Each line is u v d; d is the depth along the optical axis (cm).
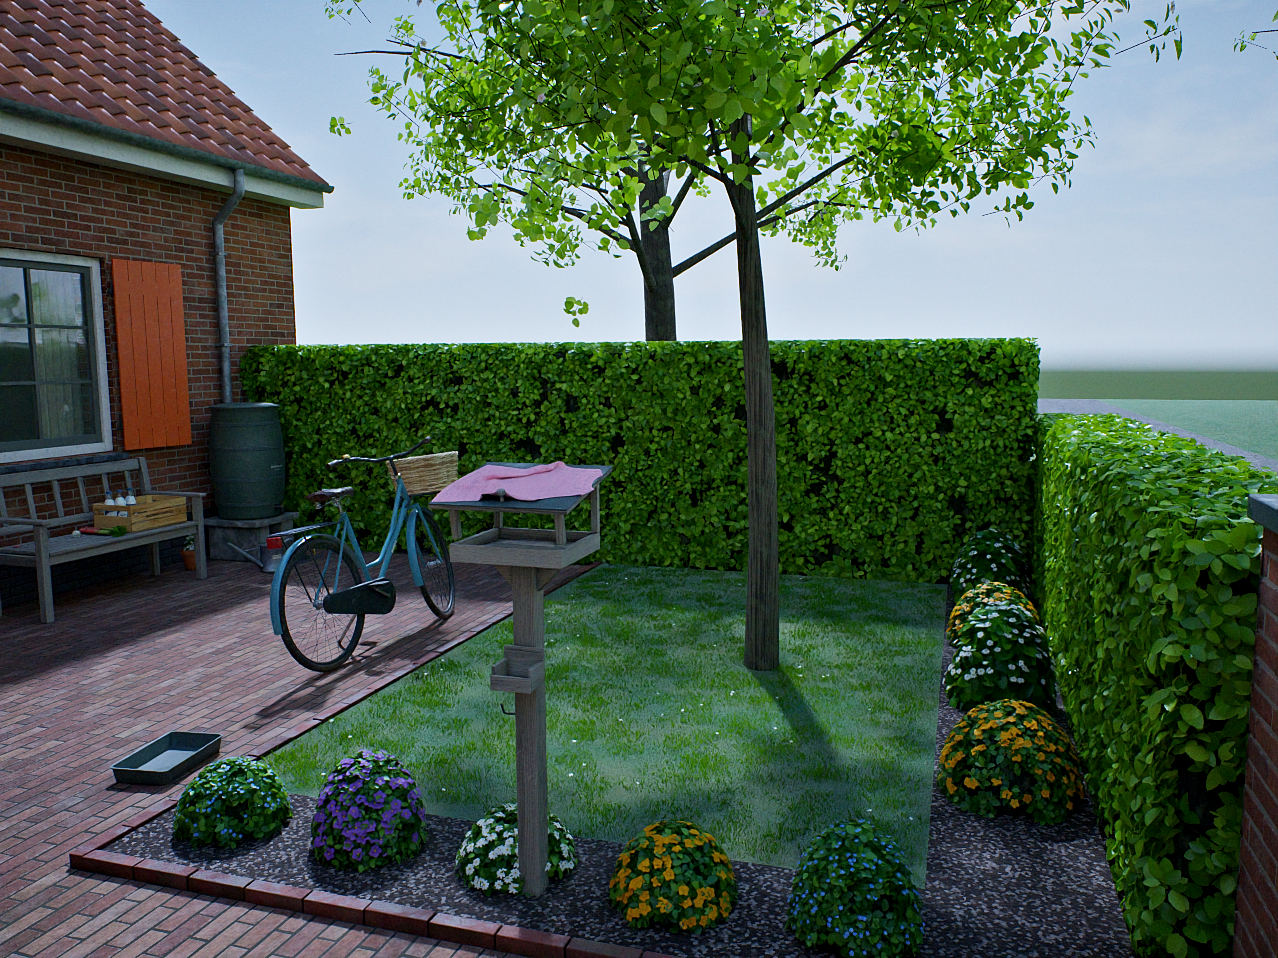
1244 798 242.7
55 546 637.0
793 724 435.0
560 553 267.8
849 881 262.5
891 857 268.1
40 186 671.6
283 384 857.1
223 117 875.3
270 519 805.5
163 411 764.8
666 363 746.6
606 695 473.4
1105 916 284.4
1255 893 231.3
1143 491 331.6
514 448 797.9
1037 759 343.9
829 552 731.0
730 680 494.5
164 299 760.5
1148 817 256.4
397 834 316.6
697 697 470.1
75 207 698.1
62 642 576.5
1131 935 272.2
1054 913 286.1
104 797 372.0
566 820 345.8
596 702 463.3
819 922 263.8
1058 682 486.7
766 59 335.1
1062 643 486.3
